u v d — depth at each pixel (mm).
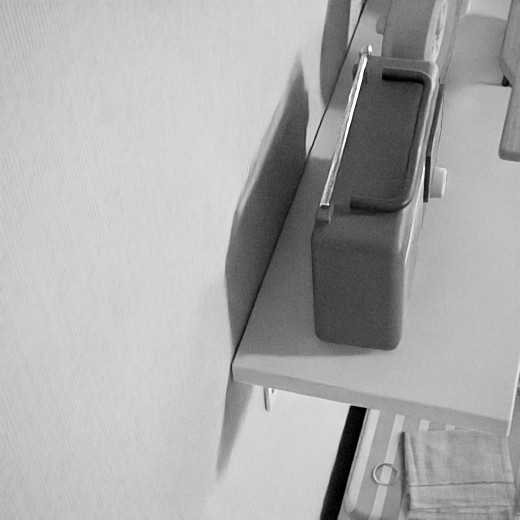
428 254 841
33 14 416
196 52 604
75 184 479
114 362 561
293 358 785
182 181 618
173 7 559
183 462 713
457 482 1298
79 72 464
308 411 1124
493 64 980
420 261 836
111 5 484
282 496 1063
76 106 466
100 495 573
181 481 715
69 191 474
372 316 752
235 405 822
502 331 789
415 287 820
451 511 1275
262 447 938
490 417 743
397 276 721
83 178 486
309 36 857
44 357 477
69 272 488
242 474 882
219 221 701
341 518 1312
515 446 1329
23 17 409
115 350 559
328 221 714
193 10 589
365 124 778
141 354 599
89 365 529
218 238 706
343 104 958
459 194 879
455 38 962
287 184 867
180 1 567
